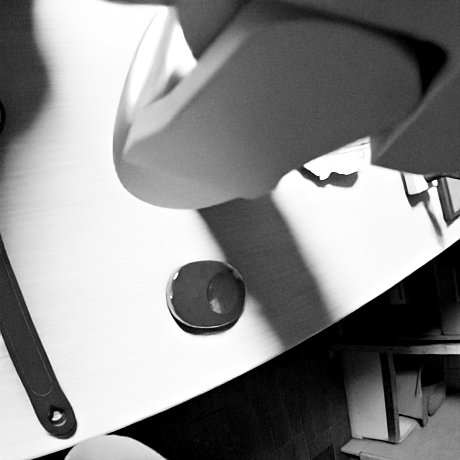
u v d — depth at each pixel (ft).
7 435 0.398
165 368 0.560
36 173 0.491
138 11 0.629
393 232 1.009
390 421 4.636
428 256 1.135
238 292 0.633
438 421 4.810
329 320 0.794
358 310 4.749
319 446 4.831
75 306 0.497
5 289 0.422
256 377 4.374
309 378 4.887
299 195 0.794
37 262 0.475
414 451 4.321
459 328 3.527
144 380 0.536
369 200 0.956
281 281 0.727
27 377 0.418
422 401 4.720
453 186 1.273
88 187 0.535
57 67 0.526
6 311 0.418
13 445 0.399
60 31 0.533
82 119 0.543
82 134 0.540
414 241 1.084
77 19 0.553
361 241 0.905
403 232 1.046
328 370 5.132
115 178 0.563
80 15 0.557
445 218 1.255
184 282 0.576
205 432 3.846
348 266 0.859
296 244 0.766
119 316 0.533
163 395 0.549
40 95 0.505
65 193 0.513
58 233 0.499
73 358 0.481
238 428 4.103
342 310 0.824
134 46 0.614
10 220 0.460
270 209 0.739
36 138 0.496
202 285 0.592
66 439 0.447
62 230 0.503
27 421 0.421
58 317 0.480
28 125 0.490
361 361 4.990
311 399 4.857
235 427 4.082
